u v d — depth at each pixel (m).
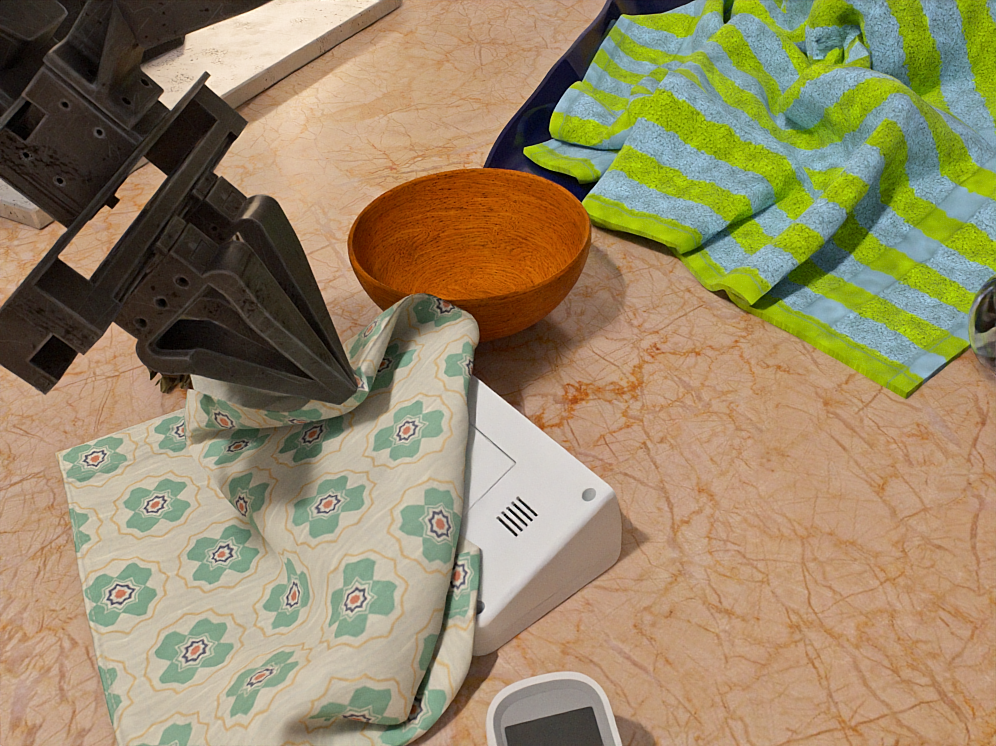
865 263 0.505
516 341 0.481
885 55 0.572
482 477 0.365
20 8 0.296
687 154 0.549
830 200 0.482
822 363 0.455
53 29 0.309
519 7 0.829
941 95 0.590
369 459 0.367
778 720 0.321
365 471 0.362
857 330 0.466
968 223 0.509
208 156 0.347
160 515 0.403
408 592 0.321
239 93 0.704
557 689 0.283
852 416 0.427
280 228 0.344
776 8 0.654
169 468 0.424
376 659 0.308
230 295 0.310
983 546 0.370
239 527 0.394
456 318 0.405
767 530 0.381
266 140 0.665
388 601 0.318
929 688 0.326
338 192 0.605
